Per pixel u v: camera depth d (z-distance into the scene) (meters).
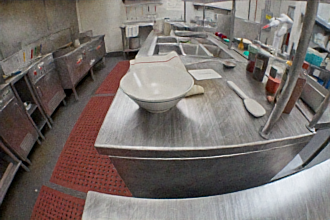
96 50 2.422
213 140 0.315
